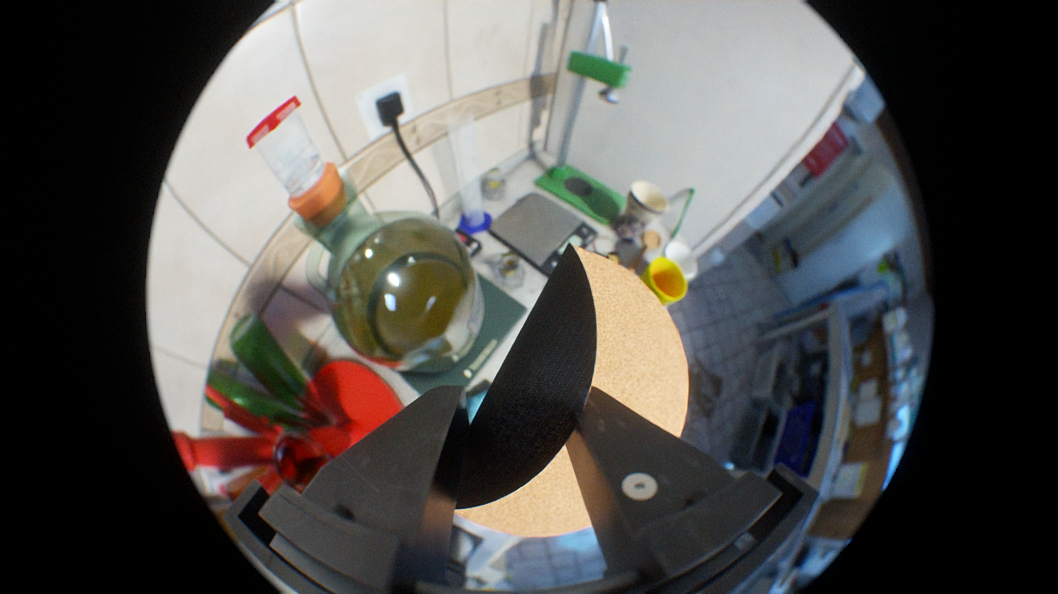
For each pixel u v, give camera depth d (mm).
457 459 63
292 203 76
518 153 546
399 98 186
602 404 78
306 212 86
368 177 254
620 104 398
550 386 82
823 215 980
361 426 285
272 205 126
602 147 532
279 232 155
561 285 103
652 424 63
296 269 207
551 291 105
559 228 477
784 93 122
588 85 395
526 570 645
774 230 1820
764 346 1406
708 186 422
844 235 704
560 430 72
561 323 93
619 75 252
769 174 285
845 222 659
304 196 79
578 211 535
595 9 156
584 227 493
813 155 307
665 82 290
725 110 254
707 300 1486
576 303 93
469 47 205
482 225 477
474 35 189
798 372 888
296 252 196
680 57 220
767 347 1408
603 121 463
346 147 186
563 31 285
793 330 1007
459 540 199
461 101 293
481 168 483
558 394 79
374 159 242
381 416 305
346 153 192
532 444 72
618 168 557
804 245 1300
